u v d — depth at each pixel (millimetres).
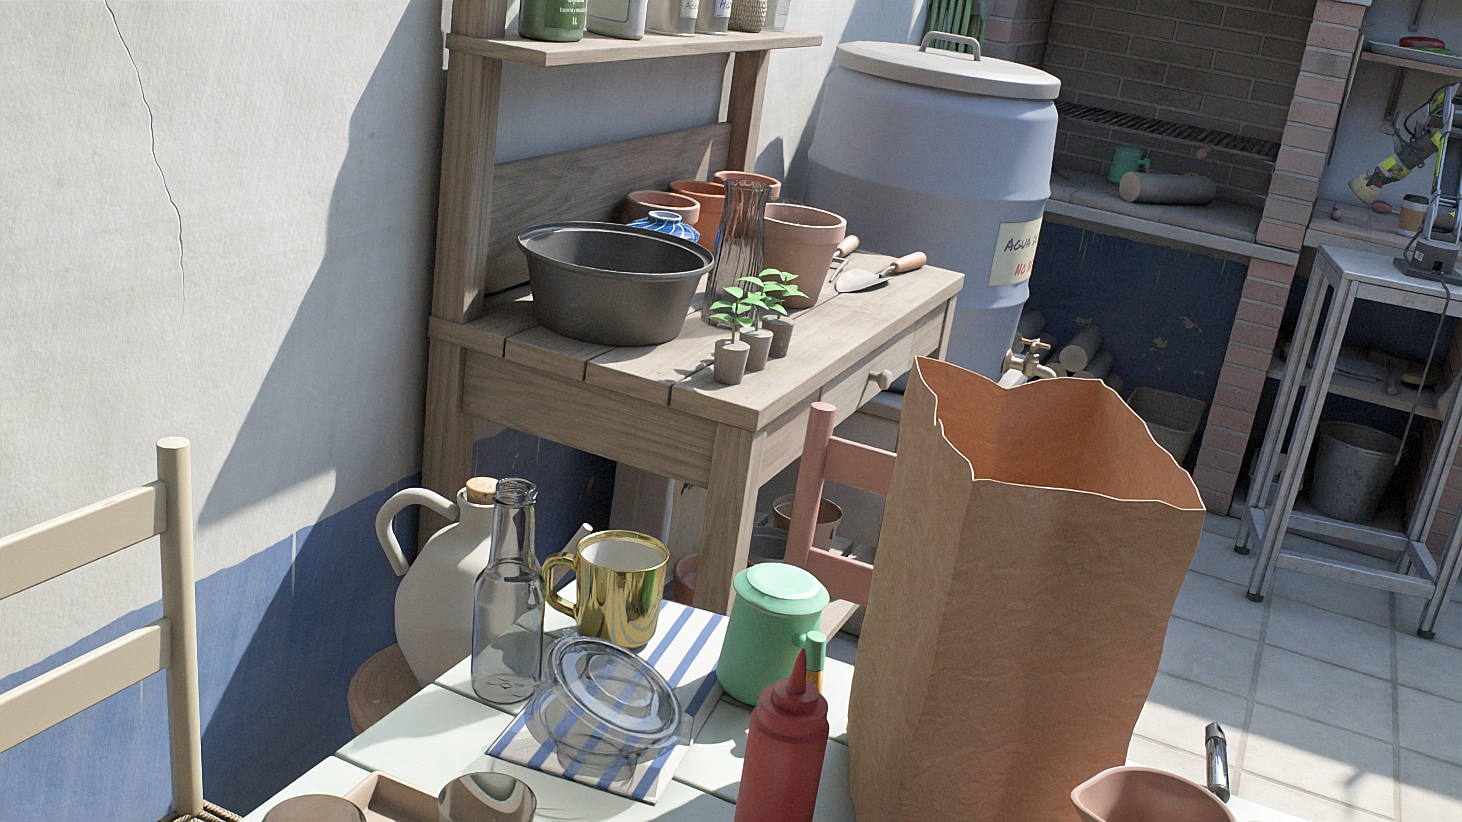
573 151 2023
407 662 1746
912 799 934
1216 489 3815
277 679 1736
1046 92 2651
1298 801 2524
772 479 2875
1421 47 3661
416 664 1614
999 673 912
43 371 1272
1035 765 943
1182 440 3871
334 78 1539
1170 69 4033
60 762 1419
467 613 1577
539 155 1987
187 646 1363
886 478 1639
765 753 920
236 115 1415
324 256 1606
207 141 1387
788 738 913
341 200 1608
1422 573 3336
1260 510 3532
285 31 1447
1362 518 3813
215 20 1353
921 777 926
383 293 1732
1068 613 902
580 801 1066
